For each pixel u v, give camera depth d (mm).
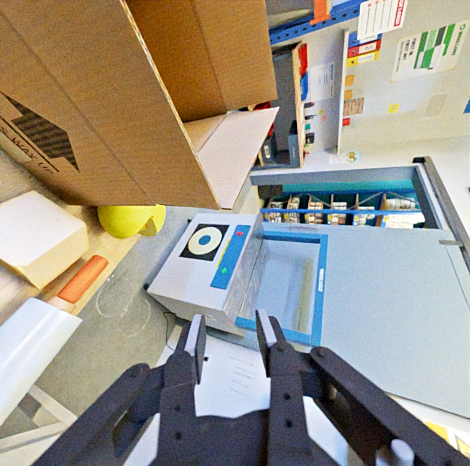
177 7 372
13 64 192
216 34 386
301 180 3304
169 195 267
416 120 2811
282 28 2397
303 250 2147
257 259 1795
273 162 3677
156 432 1490
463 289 1517
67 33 151
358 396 76
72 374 1213
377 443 70
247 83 437
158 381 94
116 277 1433
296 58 2302
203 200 244
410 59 2407
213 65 424
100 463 70
